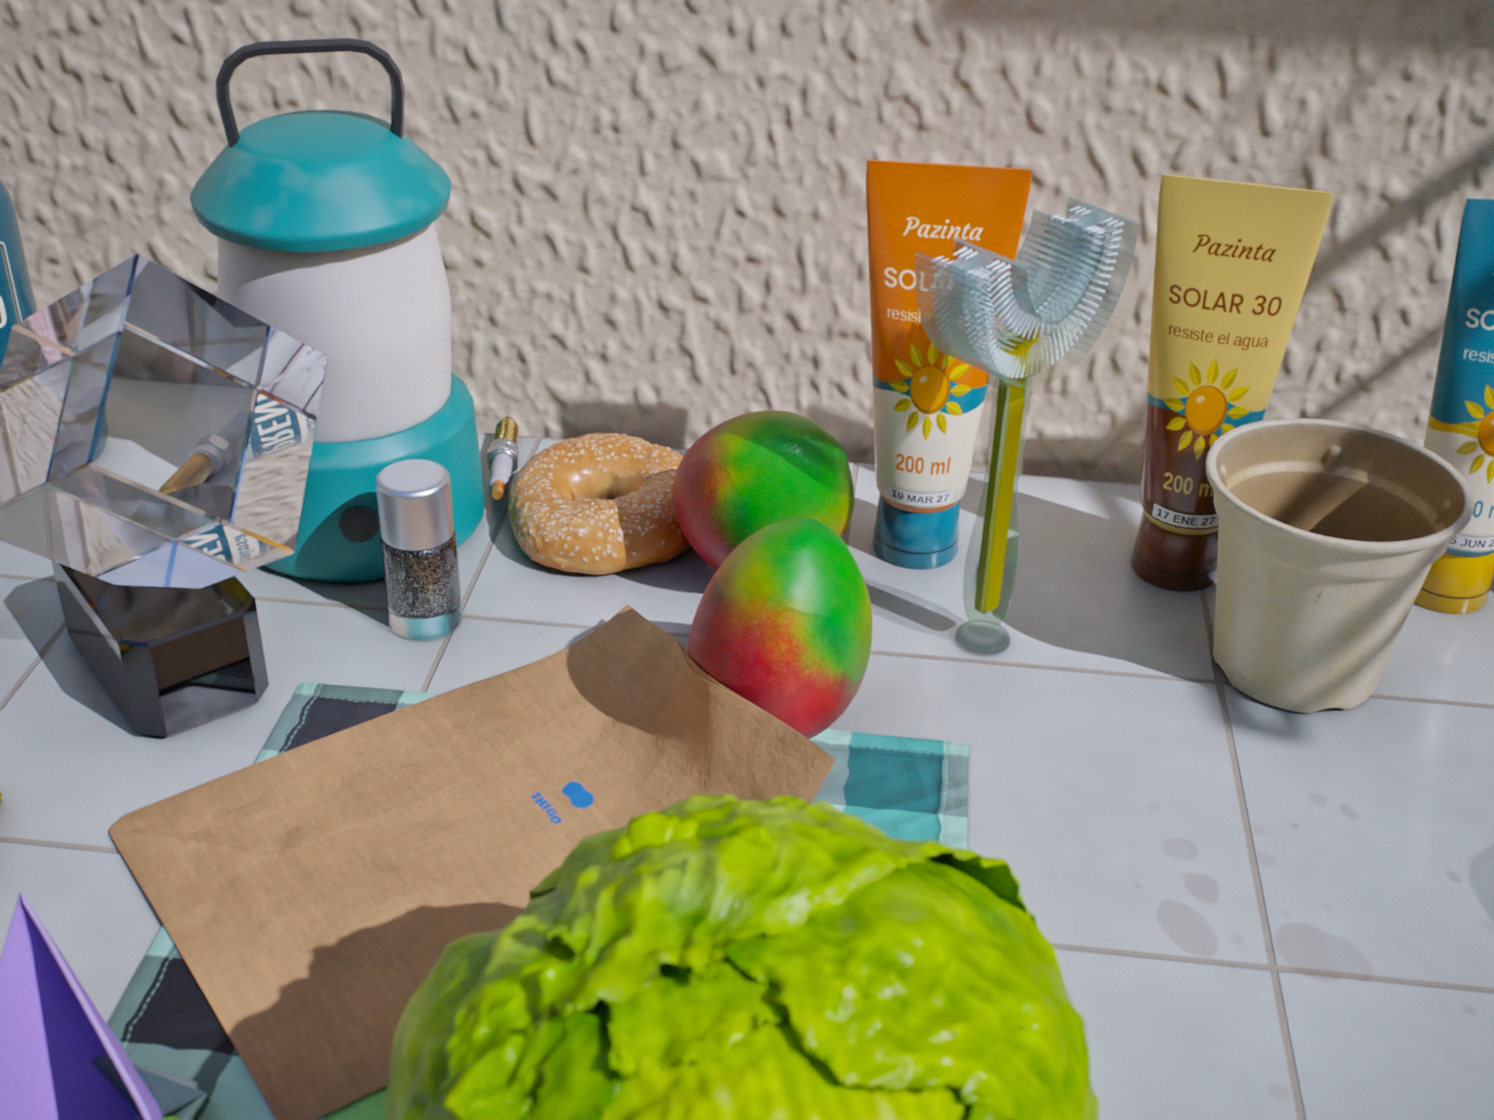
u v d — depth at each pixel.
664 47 0.718
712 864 0.375
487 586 0.706
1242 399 0.671
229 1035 0.501
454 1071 0.358
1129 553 0.738
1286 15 0.682
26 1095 0.463
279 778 0.597
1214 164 0.717
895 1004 0.354
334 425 0.673
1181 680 0.662
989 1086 0.347
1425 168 0.708
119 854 0.567
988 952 0.375
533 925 0.379
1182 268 0.656
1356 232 0.726
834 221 0.750
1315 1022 0.518
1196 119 0.708
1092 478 0.804
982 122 0.719
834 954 0.363
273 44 0.630
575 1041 0.352
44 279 0.812
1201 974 0.534
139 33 0.741
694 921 0.367
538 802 0.590
